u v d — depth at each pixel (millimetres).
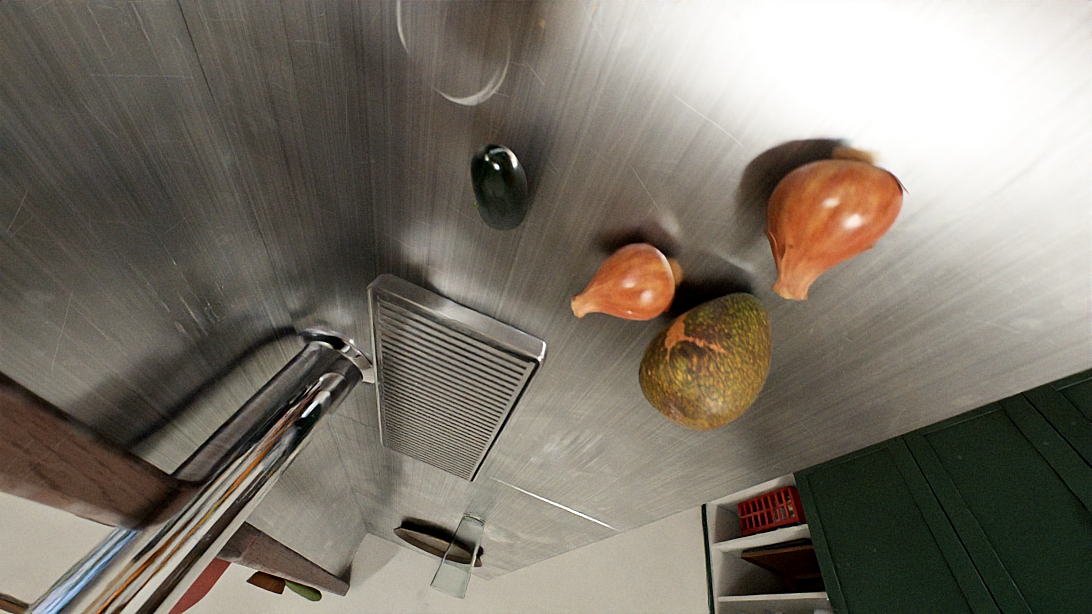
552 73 173
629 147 186
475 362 323
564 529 694
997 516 984
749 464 361
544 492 581
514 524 769
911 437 1251
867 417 272
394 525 1198
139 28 187
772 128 164
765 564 1840
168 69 206
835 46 140
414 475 718
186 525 275
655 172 191
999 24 126
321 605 1332
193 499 283
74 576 240
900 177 164
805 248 155
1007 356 209
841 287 207
